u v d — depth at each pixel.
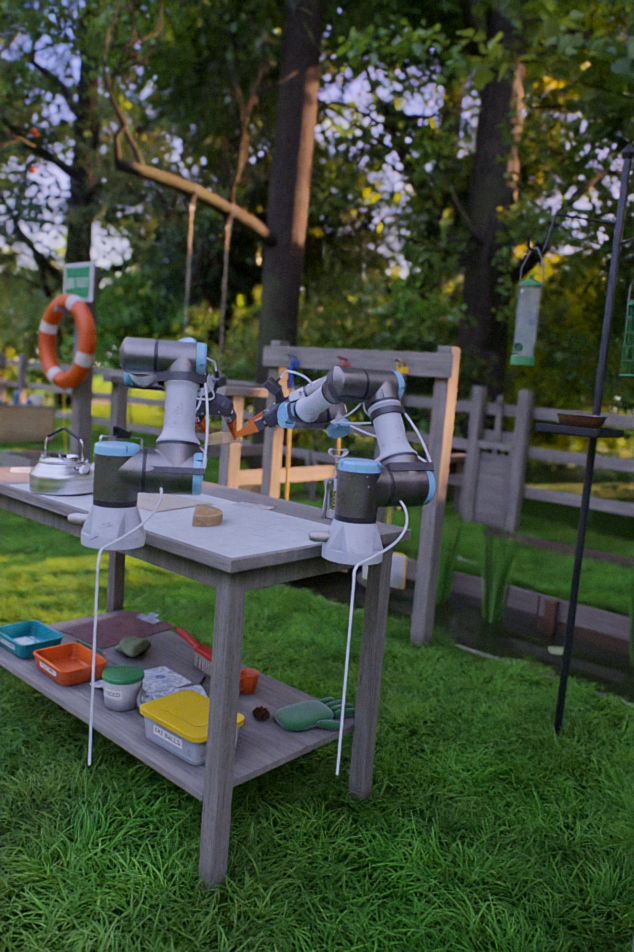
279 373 3.764
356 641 3.190
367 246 13.759
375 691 1.965
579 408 10.246
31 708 2.394
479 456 6.250
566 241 8.230
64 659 2.260
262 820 1.845
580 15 5.649
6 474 2.309
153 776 2.045
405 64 9.386
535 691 2.727
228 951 1.413
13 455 4.702
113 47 6.075
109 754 2.105
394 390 1.664
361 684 1.968
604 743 2.388
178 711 1.809
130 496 1.503
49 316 4.875
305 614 3.547
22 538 4.480
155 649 2.414
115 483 1.482
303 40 7.583
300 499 6.932
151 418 15.340
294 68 7.614
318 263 12.096
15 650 2.267
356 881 1.676
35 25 6.371
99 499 1.490
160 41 6.810
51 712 2.355
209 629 3.179
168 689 2.107
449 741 2.401
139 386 1.755
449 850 1.796
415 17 8.955
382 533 1.849
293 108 7.655
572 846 1.865
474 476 6.263
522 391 5.942
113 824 1.762
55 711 2.343
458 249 8.815
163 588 3.751
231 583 1.524
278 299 7.883
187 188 6.932
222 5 7.284
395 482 1.549
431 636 3.275
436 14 8.627
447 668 3.002
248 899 1.599
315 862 1.733
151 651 2.394
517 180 6.202
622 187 2.248
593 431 2.137
